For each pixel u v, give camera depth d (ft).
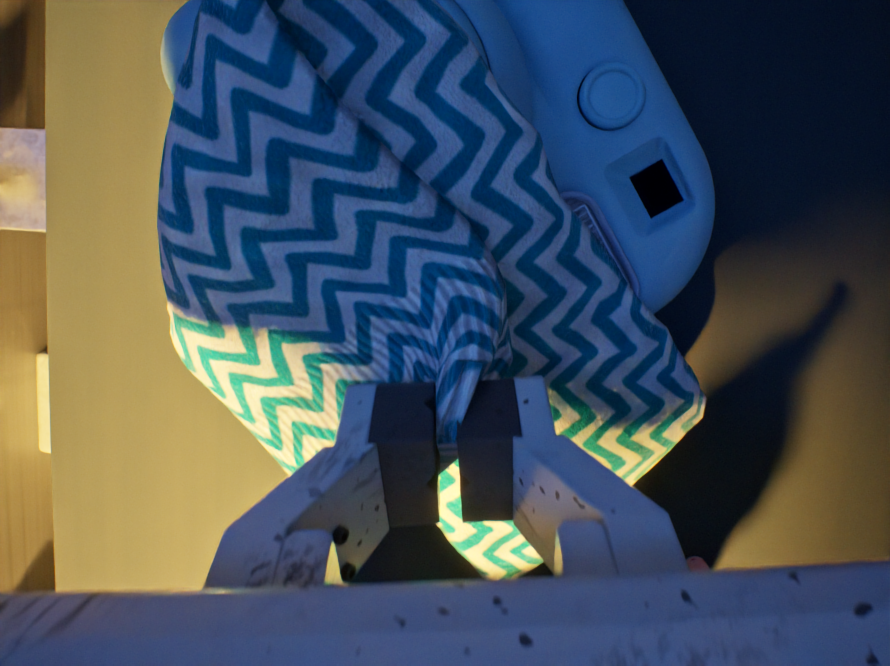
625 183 0.476
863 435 0.613
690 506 0.640
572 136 0.466
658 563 0.231
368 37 0.338
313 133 0.310
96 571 0.721
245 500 0.690
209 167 0.335
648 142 0.460
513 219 0.392
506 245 0.400
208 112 0.321
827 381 0.610
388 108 0.349
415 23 0.343
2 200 0.806
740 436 0.626
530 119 0.451
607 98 0.456
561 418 0.491
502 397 0.329
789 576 0.196
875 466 0.616
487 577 0.571
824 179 0.587
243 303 0.390
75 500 0.712
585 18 0.453
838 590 0.189
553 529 0.292
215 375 0.443
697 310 0.615
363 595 0.199
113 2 0.634
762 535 0.636
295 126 0.310
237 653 0.181
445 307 0.361
